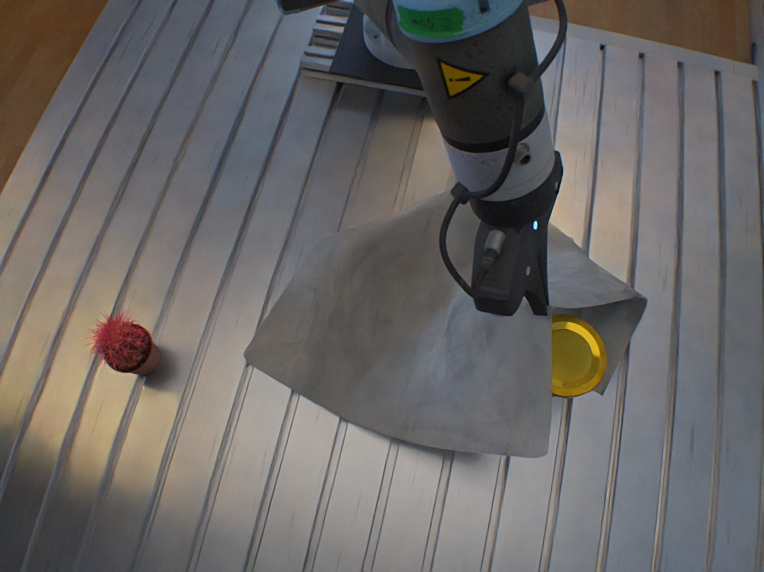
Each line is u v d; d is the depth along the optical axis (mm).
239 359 656
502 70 282
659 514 606
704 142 770
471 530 590
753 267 701
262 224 719
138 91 797
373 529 602
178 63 817
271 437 625
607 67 815
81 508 593
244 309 678
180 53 822
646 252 708
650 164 755
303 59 778
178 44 829
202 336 667
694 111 789
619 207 731
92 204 730
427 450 621
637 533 588
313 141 764
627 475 610
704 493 602
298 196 734
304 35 833
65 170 749
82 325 670
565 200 734
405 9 265
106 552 577
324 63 775
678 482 607
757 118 796
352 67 765
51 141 767
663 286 691
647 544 583
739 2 1971
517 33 273
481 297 389
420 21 264
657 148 765
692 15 1937
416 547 584
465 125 310
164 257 702
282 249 708
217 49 824
